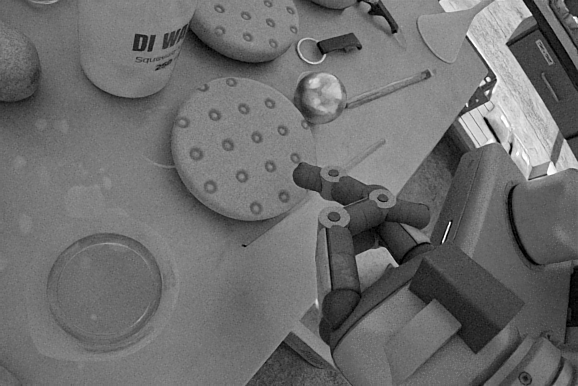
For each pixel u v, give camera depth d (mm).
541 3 993
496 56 2739
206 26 225
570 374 87
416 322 101
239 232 217
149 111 210
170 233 194
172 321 180
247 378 191
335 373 1061
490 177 457
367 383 106
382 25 388
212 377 181
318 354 805
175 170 207
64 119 181
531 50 1120
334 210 154
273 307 213
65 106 183
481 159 498
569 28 1012
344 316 117
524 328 392
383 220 162
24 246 153
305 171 192
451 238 408
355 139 299
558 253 402
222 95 211
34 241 156
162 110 214
